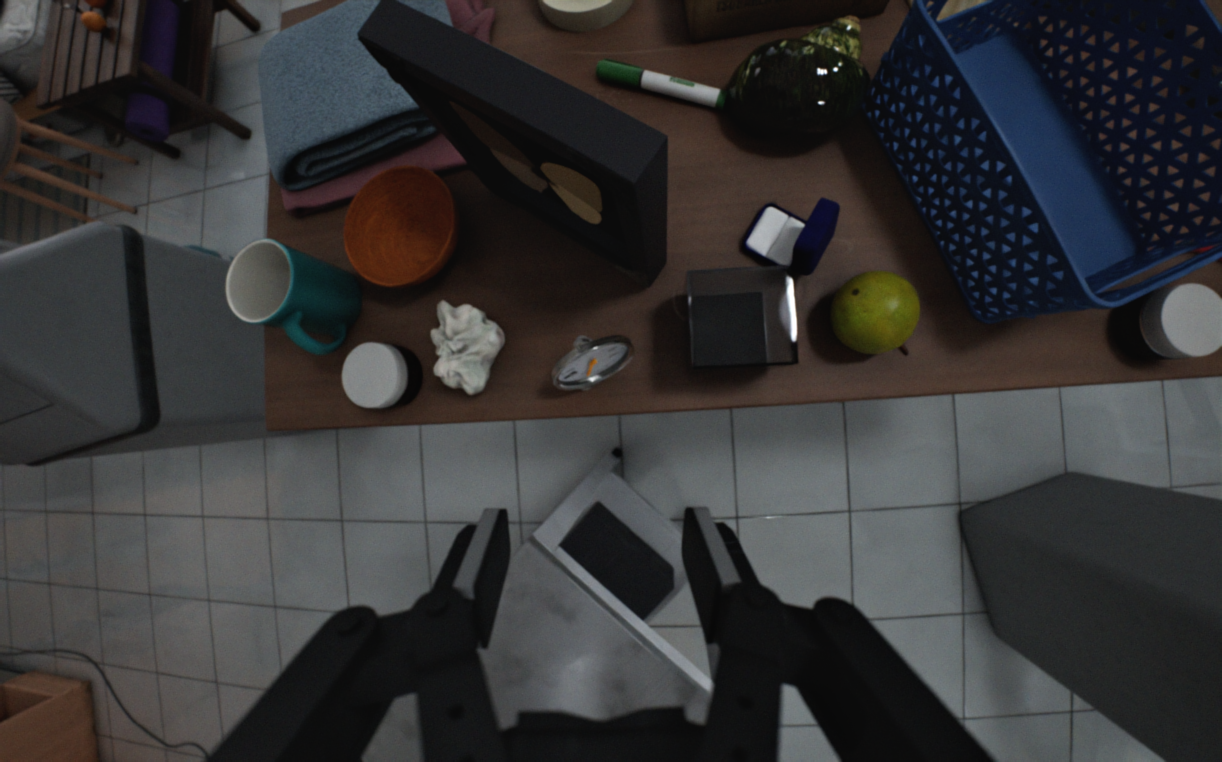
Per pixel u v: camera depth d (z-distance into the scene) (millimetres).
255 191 1322
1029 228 261
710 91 375
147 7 1120
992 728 966
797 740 1031
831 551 1043
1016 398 995
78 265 554
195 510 1306
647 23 403
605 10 391
